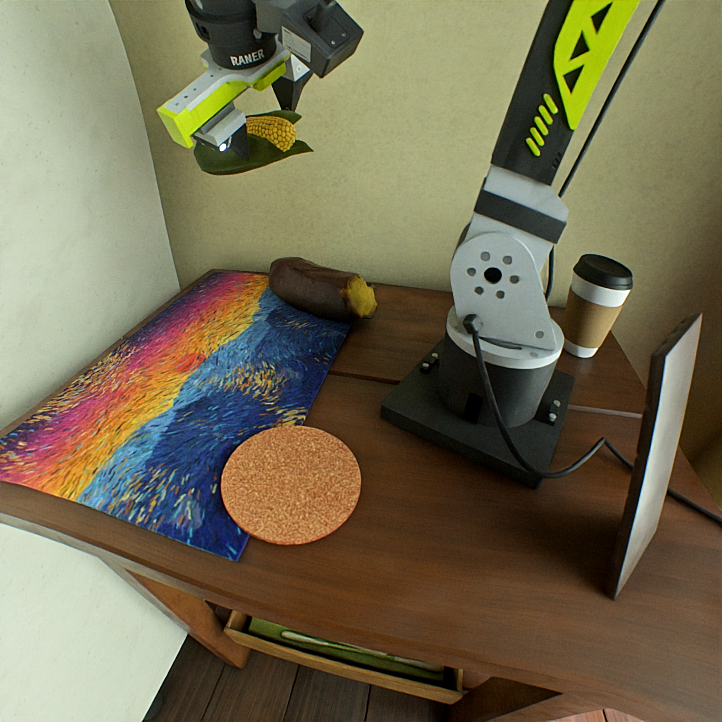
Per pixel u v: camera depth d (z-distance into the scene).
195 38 0.399
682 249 0.418
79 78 0.336
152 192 0.469
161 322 0.426
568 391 0.316
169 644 0.617
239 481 0.241
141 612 0.535
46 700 0.399
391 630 0.172
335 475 0.253
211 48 0.239
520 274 0.220
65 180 0.340
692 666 0.157
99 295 0.412
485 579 0.195
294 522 0.220
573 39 0.145
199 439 0.275
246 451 0.263
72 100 0.332
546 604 0.180
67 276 0.362
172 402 0.307
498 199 0.203
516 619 0.175
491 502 0.241
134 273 0.467
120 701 0.512
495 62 0.356
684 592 0.183
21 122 0.295
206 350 0.376
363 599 0.186
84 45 0.336
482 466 0.267
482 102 0.384
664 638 0.165
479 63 0.361
